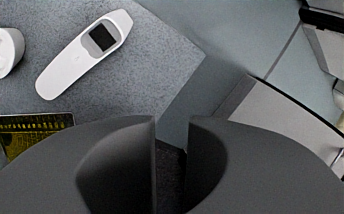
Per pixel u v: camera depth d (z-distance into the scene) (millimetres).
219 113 1494
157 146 1529
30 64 191
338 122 2942
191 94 1401
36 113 222
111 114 264
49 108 227
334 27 1039
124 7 203
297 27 1434
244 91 1392
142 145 66
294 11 1341
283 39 1445
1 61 152
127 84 251
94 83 235
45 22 176
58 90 198
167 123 1453
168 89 275
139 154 64
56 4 171
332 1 901
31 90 206
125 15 190
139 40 229
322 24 1165
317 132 807
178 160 1680
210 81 1402
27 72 193
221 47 1298
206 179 55
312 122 858
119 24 172
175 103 1393
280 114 1062
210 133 53
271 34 1380
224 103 1502
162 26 229
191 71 273
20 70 188
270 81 1617
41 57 193
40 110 223
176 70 265
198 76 1350
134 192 63
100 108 254
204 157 57
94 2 188
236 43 1320
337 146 670
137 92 261
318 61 1746
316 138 798
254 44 1373
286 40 1462
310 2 1172
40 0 159
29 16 163
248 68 1462
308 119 887
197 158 63
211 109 1529
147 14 216
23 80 195
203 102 1470
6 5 139
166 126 1463
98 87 240
